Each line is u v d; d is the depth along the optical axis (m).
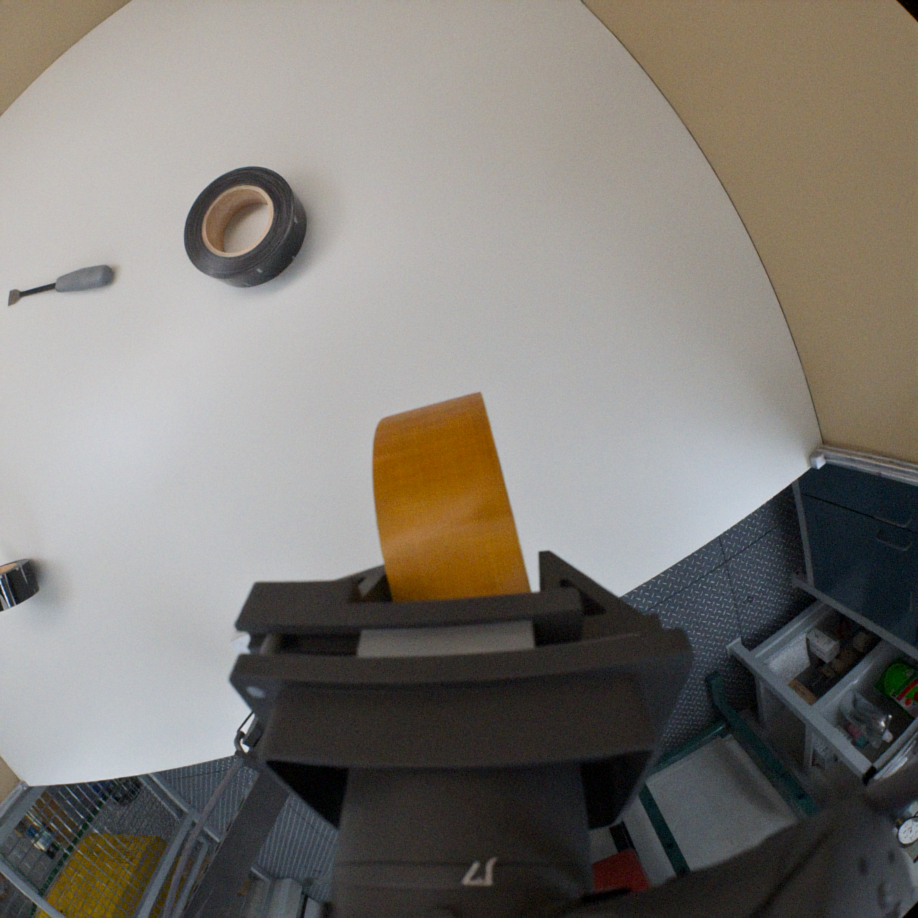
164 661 0.539
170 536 0.513
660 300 0.490
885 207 0.244
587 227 0.476
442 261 0.478
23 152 0.406
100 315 0.467
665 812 1.316
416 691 0.091
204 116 0.432
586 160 0.462
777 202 0.394
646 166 0.464
